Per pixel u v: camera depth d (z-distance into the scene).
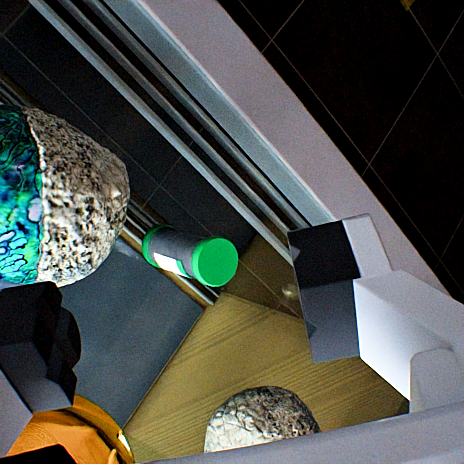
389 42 1.819
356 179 0.481
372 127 1.814
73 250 0.317
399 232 0.518
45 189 0.301
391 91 1.845
